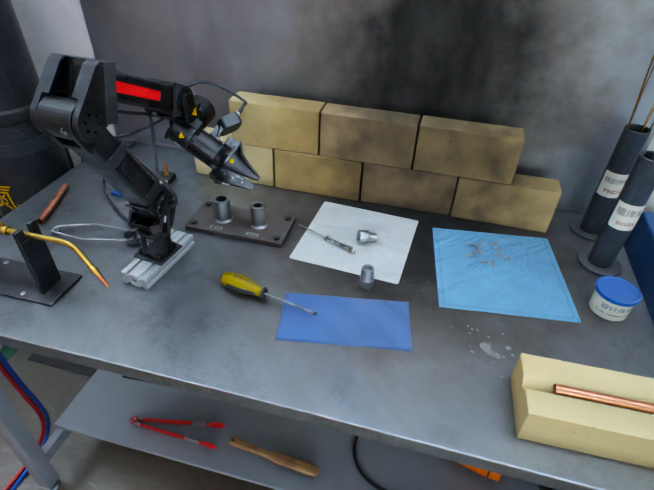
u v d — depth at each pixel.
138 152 1.403
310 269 1.017
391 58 1.123
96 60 0.695
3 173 1.292
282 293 0.956
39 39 1.352
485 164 1.085
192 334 0.866
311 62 1.177
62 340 0.846
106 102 0.711
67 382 1.705
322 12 1.101
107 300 0.926
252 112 1.157
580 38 1.002
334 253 1.060
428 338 0.876
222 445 1.364
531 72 1.065
